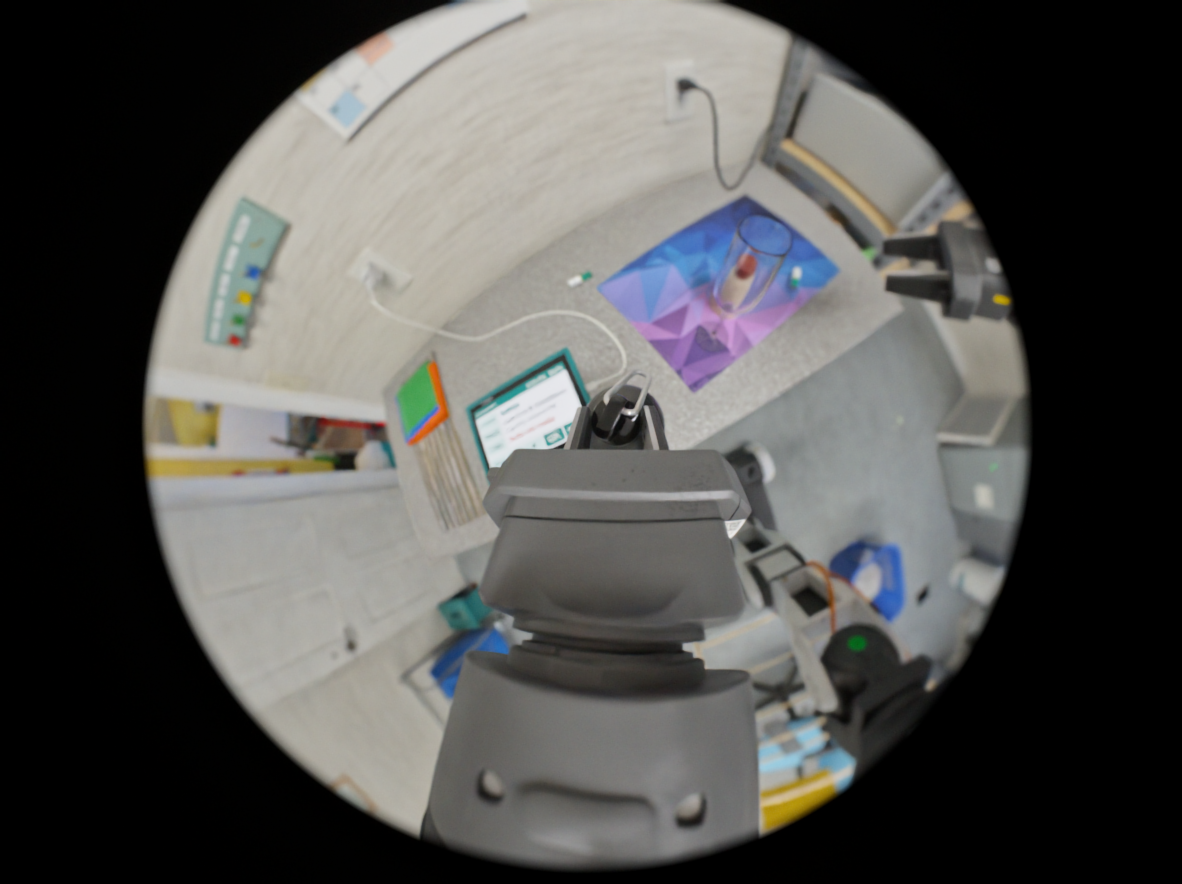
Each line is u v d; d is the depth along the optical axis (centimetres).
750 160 32.6
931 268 50.1
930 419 68.2
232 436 79.8
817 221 28.4
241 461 72.7
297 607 47.8
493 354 45.9
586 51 10.9
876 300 24.8
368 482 119.8
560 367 40.4
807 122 17.4
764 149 30.9
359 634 66.7
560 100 18.1
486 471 43.0
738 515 8.0
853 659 14.2
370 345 44.4
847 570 70.4
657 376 36.7
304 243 17.5
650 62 13.1
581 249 42.5
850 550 83.1
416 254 33.3
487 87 13.1
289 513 64.5
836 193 23.7
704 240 35.3
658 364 36.8
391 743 43.0
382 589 93.0
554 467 9.1
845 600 24.3
